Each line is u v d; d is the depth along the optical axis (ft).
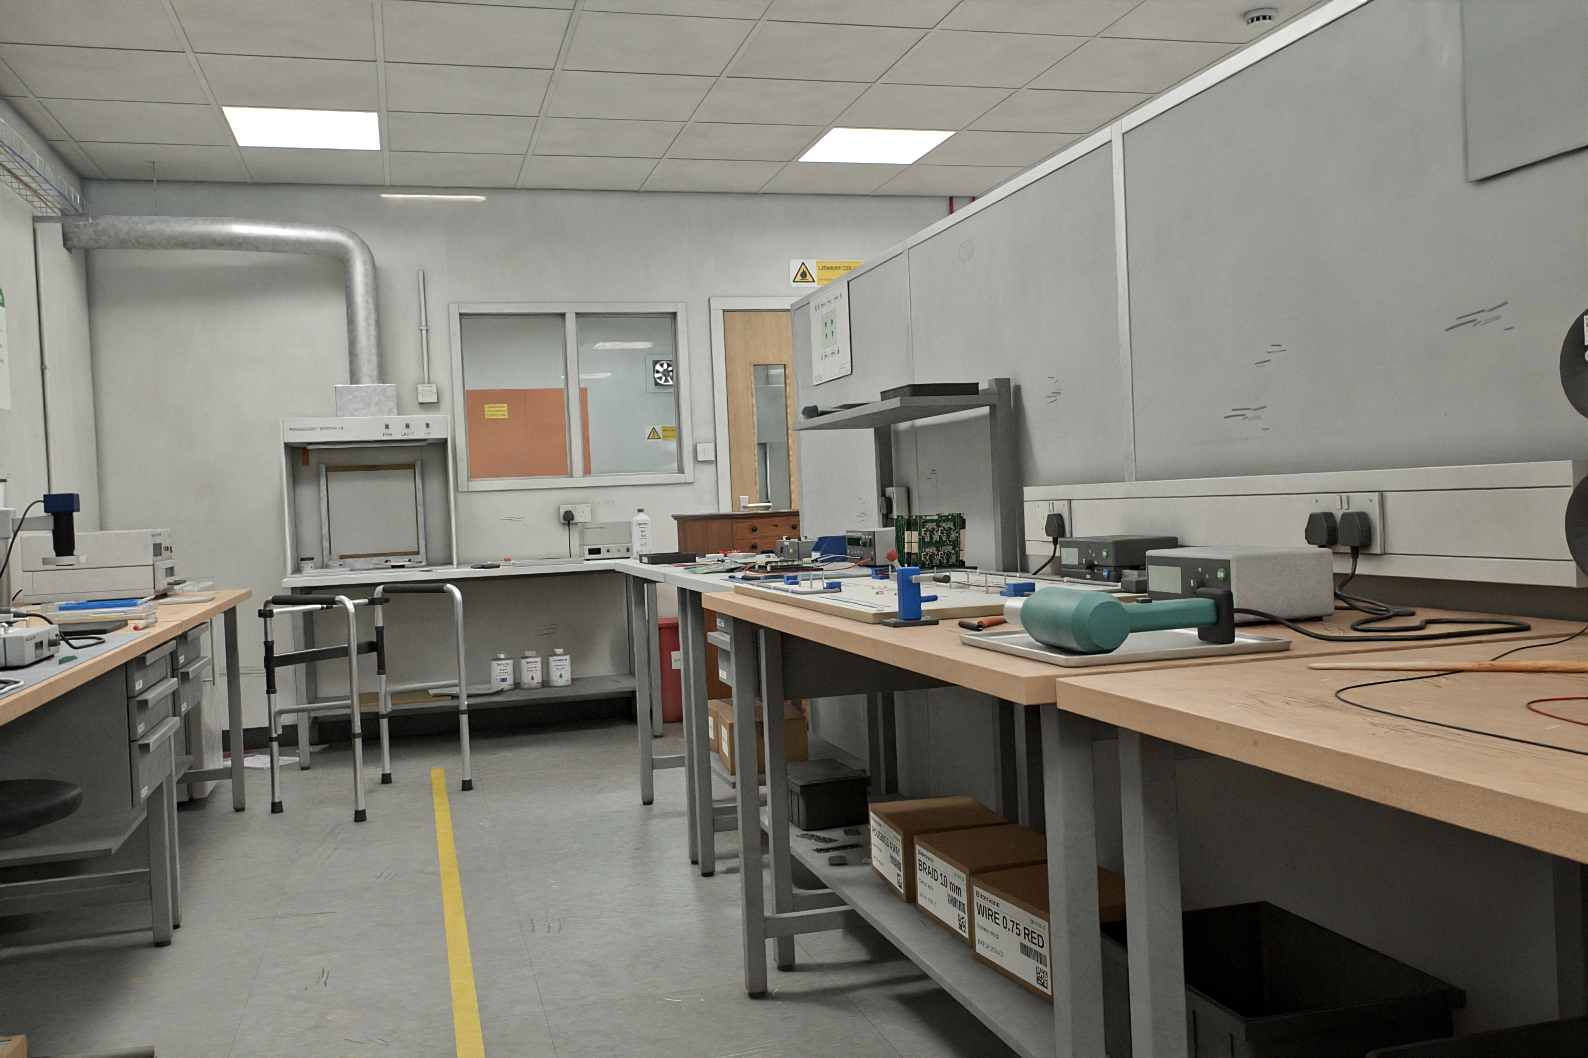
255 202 21.068
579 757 19.128
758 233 23.172
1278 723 3.527
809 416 13.018
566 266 22.322
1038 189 10.081
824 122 18.982
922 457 12.582
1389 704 3.749
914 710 13.100
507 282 22.074
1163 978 4.395
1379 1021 5.413
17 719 9.853
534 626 22.222
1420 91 6.340
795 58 16.199
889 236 23.794
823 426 12.556
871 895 9.035
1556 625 5.455
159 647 10.656
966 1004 7.161
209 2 13.761
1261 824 7.789
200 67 15.677
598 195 22.453
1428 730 3.349
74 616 12.360
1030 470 10.425
